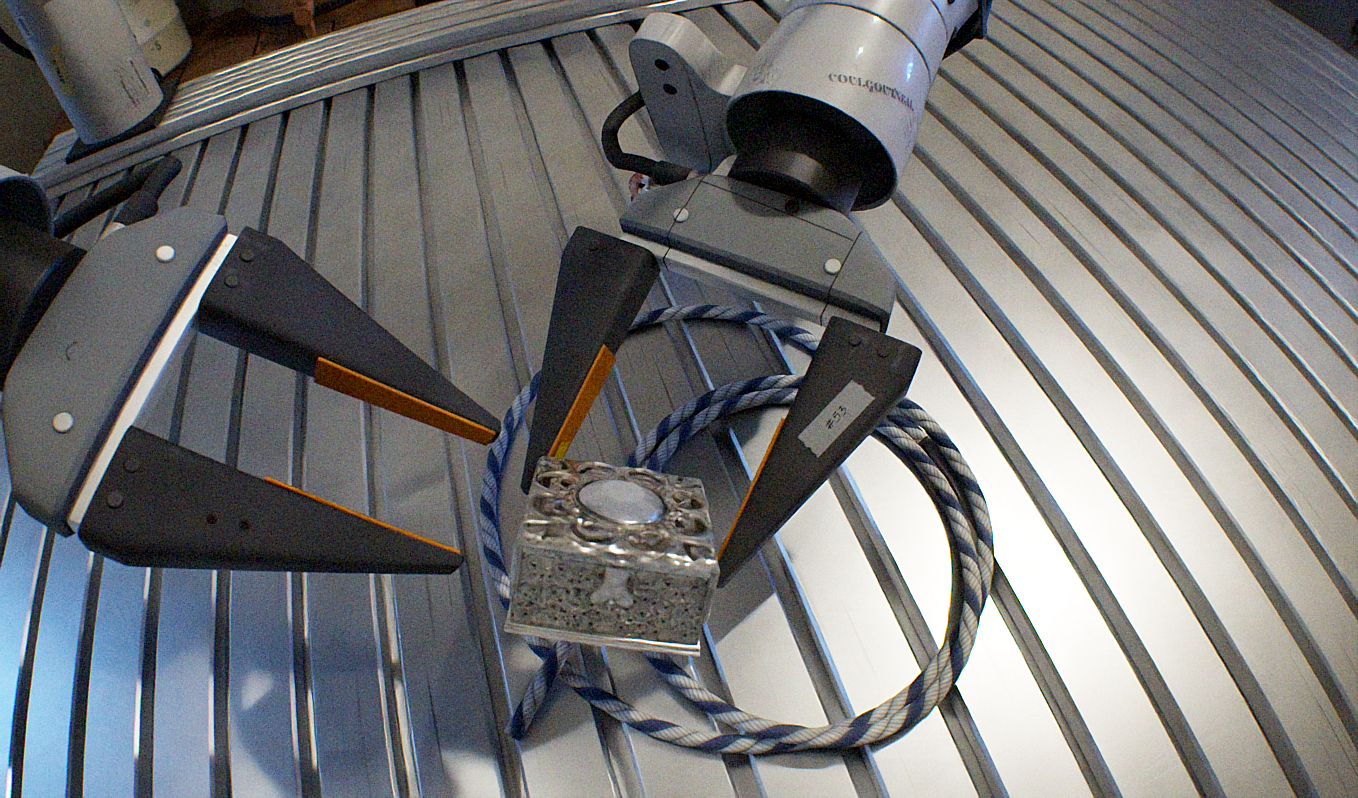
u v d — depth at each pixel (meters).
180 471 0.175
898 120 0.258
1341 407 0.313
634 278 0.274
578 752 0.260
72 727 0.271
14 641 0.299
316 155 0.555
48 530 0.346
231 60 1.364
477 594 0.318
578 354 0.270
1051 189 0.442
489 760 0.260
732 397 0.351
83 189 0.588
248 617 0.304
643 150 0.502
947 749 0.245
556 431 0.264
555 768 0.256
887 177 0.295
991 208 0.433
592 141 0.537
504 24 0.616
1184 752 0.236
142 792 0.256
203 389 0.398
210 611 0.307
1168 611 0.264
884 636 0.277
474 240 0.456
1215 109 0.502
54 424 0.159
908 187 0.452
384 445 0.360
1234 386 0.330
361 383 0.217
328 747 0.265
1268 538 0.276
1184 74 0.539
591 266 0.278
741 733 0.260
